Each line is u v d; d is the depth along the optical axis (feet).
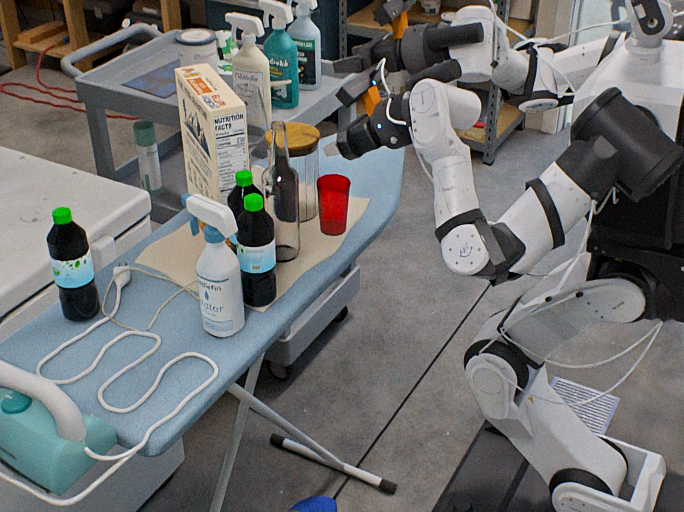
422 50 5.188
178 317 4.974
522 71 5.604
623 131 4.235
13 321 5.513
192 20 15.753
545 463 6.475
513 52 5.504
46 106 14.265
